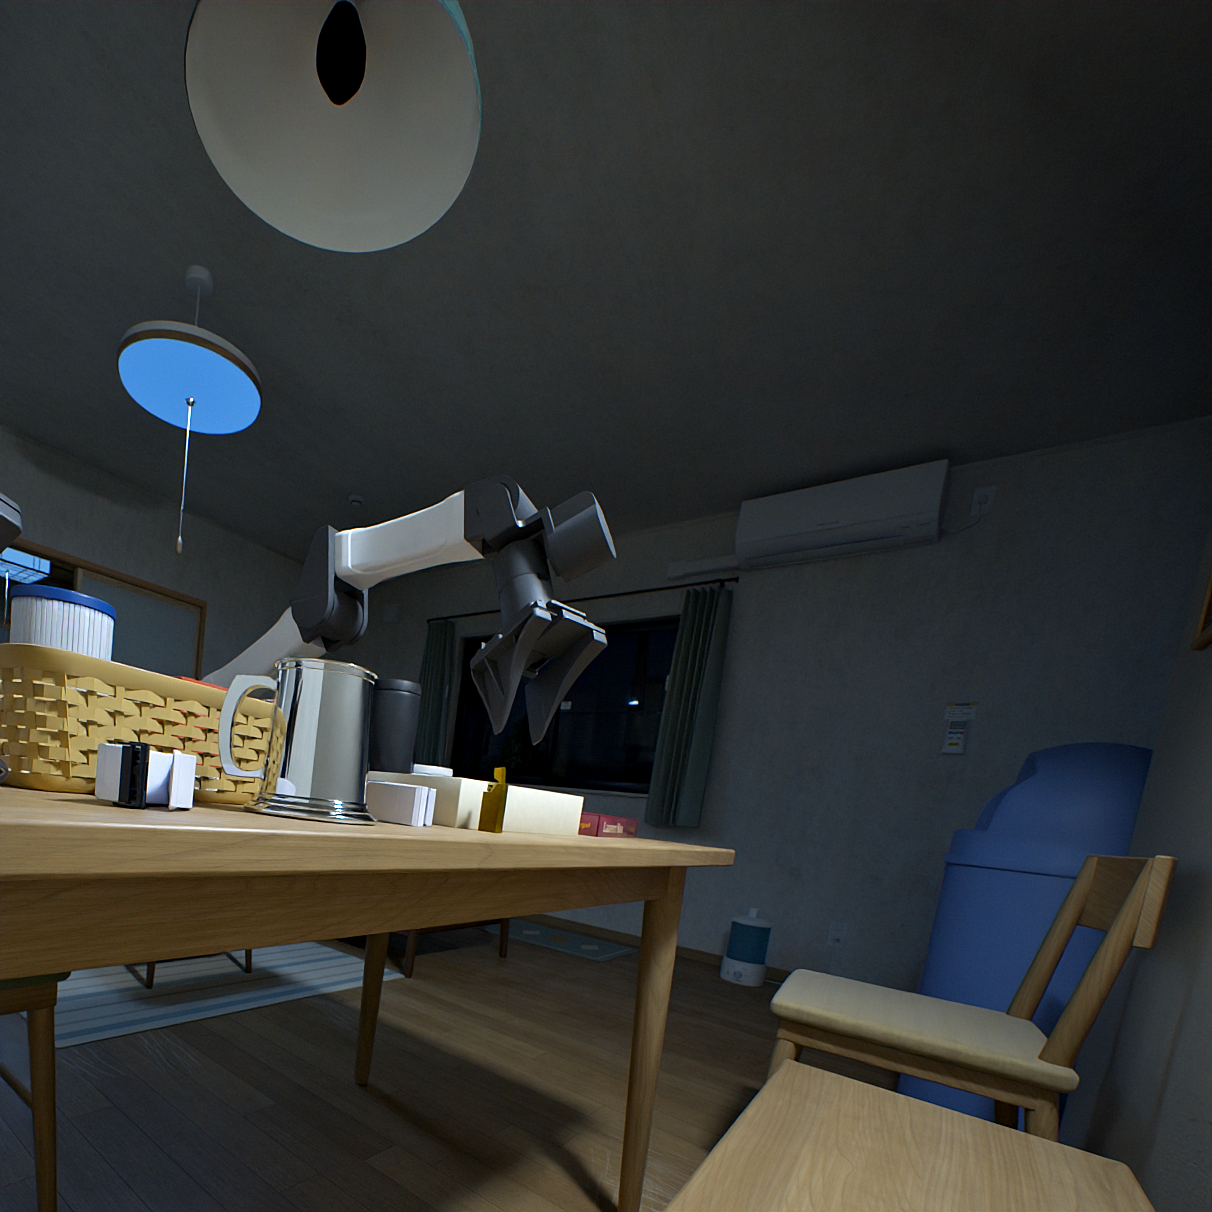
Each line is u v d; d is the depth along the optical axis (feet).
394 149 2.774
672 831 12.226
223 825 1.080
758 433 9.178
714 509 11.474
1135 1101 3.288
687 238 6.278
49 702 1.456
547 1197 4.012
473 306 7.439
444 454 10.672
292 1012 6.768
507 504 2.184
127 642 13.658
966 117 4.990
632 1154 3.672
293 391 9.430
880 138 5.205
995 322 6.845
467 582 15.499
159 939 1.270
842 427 8.838
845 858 10.374
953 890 5.529
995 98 4.845
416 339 8.077
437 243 6.654
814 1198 1.861
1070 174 5.313
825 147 5.319
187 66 2.333
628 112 5.225
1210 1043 2.575
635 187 5.834
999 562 9.138
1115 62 4.551
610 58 4.869
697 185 5.752
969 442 8.850
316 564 2.630
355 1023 6.656
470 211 6.253
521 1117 5.022
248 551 15.346
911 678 9.805
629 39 4.738
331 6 2.490
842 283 6.583
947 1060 3.365
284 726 1.577
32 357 9.327
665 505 11.529
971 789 9.342
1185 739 3.784
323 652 2.893
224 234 6.840
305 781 1.557
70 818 0.894
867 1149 2.204
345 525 13.974
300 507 13.327
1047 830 4.893
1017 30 4.437
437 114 2.592
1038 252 6.015
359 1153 4.264
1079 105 4.829
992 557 9.187
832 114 5.074
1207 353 6.933
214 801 1.920
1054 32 4.426
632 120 5.281
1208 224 5.587
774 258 6.387
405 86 2.604
